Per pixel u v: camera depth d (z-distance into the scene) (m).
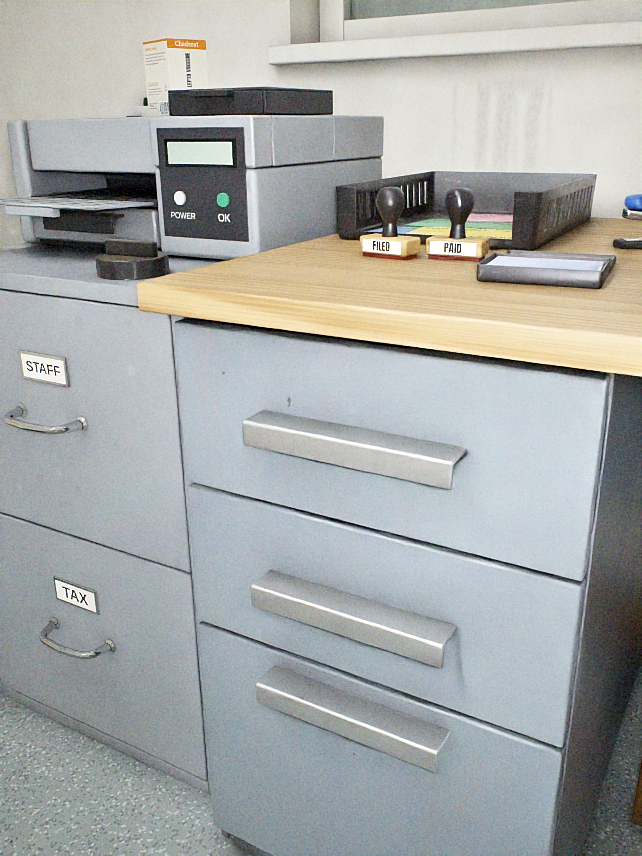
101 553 1.060
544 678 0.683
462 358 0.635
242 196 0.972
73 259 1.069
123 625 1.086
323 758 0.854
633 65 1.130
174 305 0.730
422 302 0.646
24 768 1.161
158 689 1.092
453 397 0.642
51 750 1.194
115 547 1.042
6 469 1.107
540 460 0.622
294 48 1.345
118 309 0.904
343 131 1.122
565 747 0.711
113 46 1.564
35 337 0.990
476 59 1.233
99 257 0.939
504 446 0.633
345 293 0.684
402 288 0.701
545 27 1.146
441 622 0.717
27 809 1.091
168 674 1.070
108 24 1.554
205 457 0.801
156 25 1.500
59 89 1.667
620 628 0.946
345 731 0.776
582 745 0.808
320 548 0.763
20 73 1.707
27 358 1.006
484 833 0.773
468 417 0.641
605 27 1.106
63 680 1.204
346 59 1.307
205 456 0.801
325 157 1.091
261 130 0.953
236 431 0.769
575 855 0.934
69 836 1.049
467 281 0.729
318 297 0.669
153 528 0.992
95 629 1.121
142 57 1.539
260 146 0.957
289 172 1.020
